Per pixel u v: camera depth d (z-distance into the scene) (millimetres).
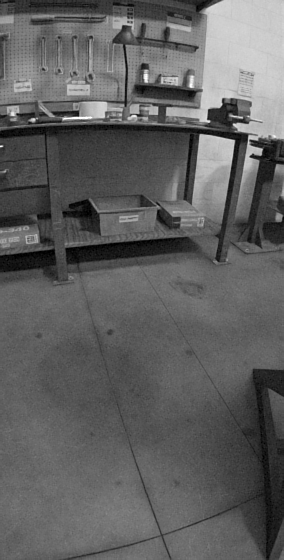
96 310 1499
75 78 1655
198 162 2280
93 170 2075
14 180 1295
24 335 1309
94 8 1405
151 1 1469
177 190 2369
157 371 1172
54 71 1588
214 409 1017
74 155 1971
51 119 1224
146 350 1273
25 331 1333
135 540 628
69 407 1002
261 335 1375
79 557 576
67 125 1200
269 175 1991
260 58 1881
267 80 2006
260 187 2055
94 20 1456
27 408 981
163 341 1325
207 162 2301
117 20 1491
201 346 1304
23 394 1031
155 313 1499
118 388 1091
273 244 2329
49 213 2090
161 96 1882
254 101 2092
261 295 1680
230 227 1851
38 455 831
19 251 1574
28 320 1402
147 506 715
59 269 1648
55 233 1523
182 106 1981
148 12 1501
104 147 2003
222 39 1736
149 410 1011
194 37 1674
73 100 1736
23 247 1591
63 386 1082
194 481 783
